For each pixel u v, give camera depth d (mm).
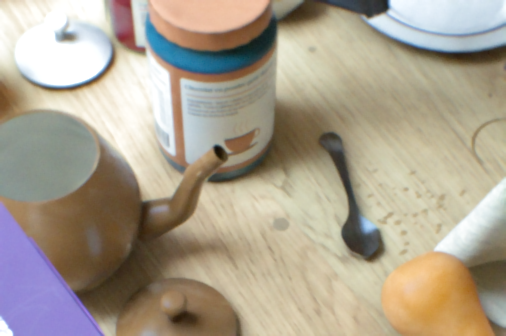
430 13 898
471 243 686
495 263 750
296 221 772
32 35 854
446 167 805
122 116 828
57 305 401
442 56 875
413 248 760
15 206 641
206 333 693
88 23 872
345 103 842
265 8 680
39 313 398
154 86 735
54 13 829
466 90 853
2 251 414
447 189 793
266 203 781
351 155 810
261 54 699
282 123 827
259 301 731
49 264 412
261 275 743
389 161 807
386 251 758
